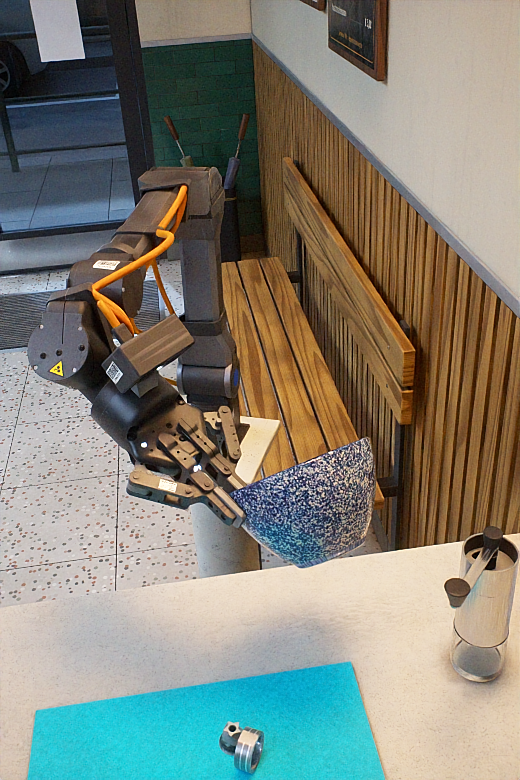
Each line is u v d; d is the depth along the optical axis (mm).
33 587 2280
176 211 857
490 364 1323
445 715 789
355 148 2046
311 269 2924
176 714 804
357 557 984
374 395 2169
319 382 2279
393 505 1982
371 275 2040
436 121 1447
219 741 773
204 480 701
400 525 2061
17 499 2630
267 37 3343
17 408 3121
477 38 1225
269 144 3652
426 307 1618
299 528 677
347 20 1897
